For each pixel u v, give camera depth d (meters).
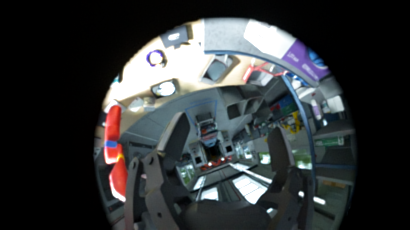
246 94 0.747
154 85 0.212
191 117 2.063
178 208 3.246
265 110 1.522
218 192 4.075
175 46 0.087
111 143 0.113
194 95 1.266
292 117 2.032
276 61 0.085
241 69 0.335
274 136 0.061
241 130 6.794
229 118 1.234
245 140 6.742
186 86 0.355
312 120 1.346
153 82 0.197
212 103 1.798
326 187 0.842
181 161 6.023
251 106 1.166
